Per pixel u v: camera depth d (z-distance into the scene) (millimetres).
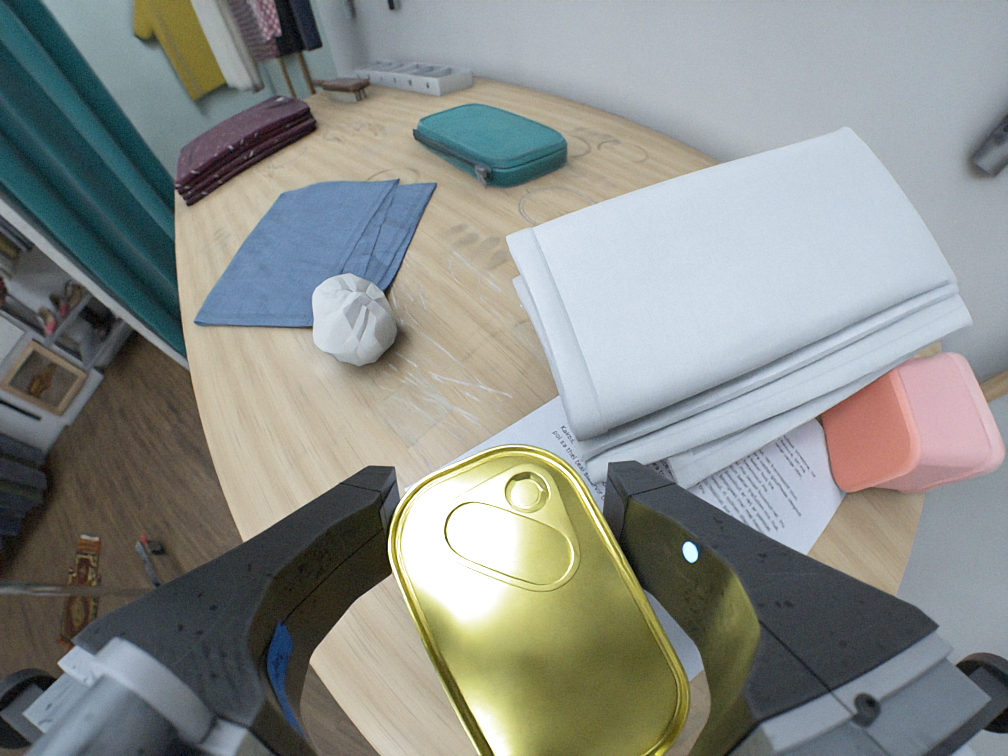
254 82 460
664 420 138
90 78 378
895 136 160
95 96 415
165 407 1184
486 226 270
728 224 125
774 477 162
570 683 68
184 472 1035
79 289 1000
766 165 119
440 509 92
